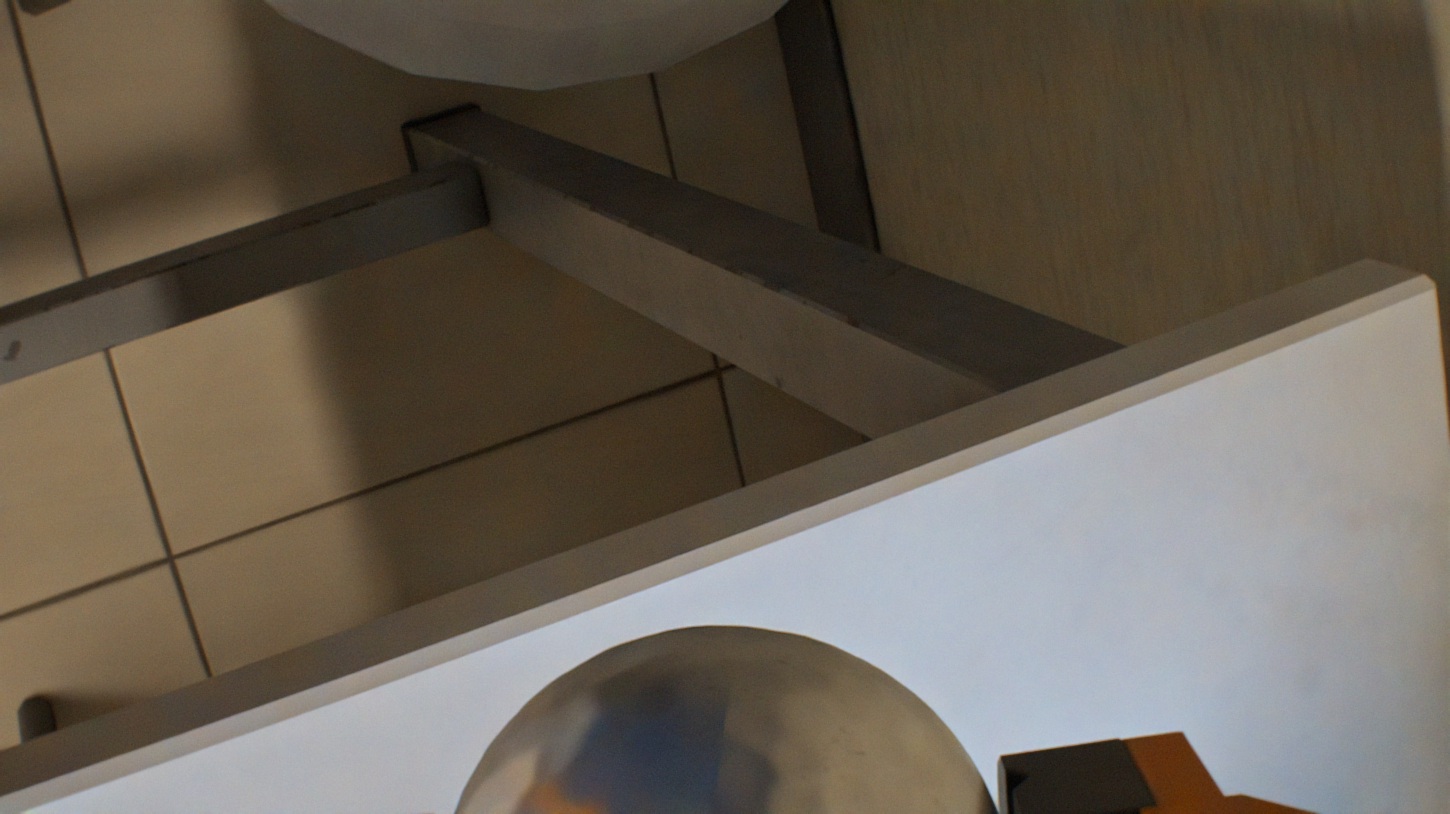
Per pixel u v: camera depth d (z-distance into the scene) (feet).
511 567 3.960
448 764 1.323
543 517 3.962
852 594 1.410
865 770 0.454
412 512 3.858
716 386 4.040
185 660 3.751
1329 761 1.621
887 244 3.823
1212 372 1.488
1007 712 1.482
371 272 3.727
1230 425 1.503
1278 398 1.515
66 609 3.641
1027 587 1.464
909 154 3.616
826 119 3.836
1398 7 2.278
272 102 3.587
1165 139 2.842
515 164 3.151
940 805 0.462
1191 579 1.521
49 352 3.075
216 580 3.739
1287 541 1.550
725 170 3.946
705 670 0.471
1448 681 1.656
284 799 1.285
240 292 3.173
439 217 3.270
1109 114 2.959
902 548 1.417
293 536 3.779
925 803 0.459
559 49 2.215
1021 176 3.266
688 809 0.442
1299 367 1.517
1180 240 2.891
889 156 3.693
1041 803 0.482
